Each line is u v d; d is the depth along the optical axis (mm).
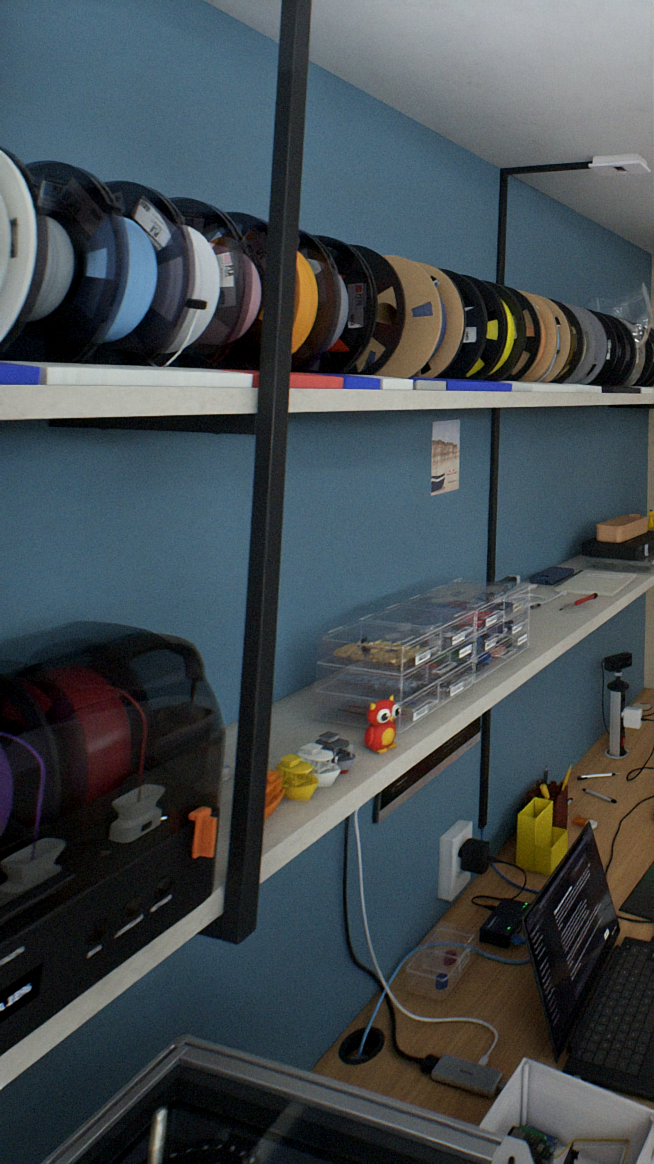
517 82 1375
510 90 1412
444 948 1552
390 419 1493
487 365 1368
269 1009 1209
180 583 1056
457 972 1491
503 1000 1427
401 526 1523
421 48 1242
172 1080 748
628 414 2789
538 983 1301
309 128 1293
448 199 1692
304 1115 712
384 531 1472
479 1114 1216
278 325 810
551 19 1138
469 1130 692
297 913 1259
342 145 1370
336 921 1344
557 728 2196
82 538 932
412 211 1566
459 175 1734
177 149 1057
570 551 2294
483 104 1483
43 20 897
